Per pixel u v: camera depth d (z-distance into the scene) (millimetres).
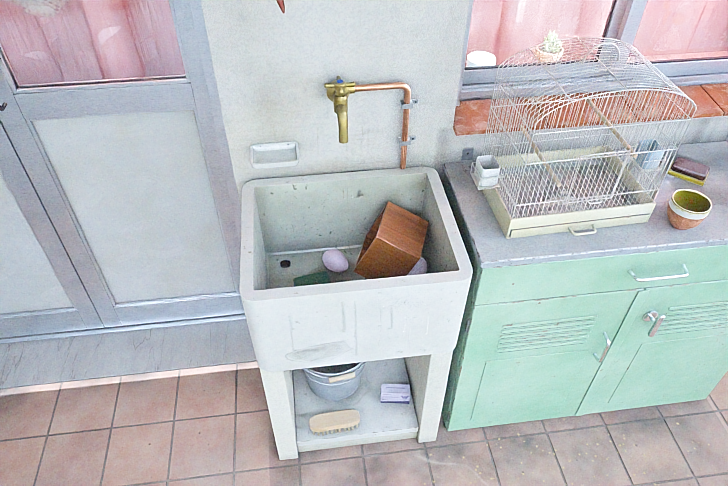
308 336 1353
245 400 2005
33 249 1916
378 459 1856
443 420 1947
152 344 2167
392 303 1307
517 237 1376
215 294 2175
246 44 1288
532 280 1395
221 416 1961
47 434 1916
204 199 1865
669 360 1748
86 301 2099
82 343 2169
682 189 1390
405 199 1611
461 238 1376
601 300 1489
